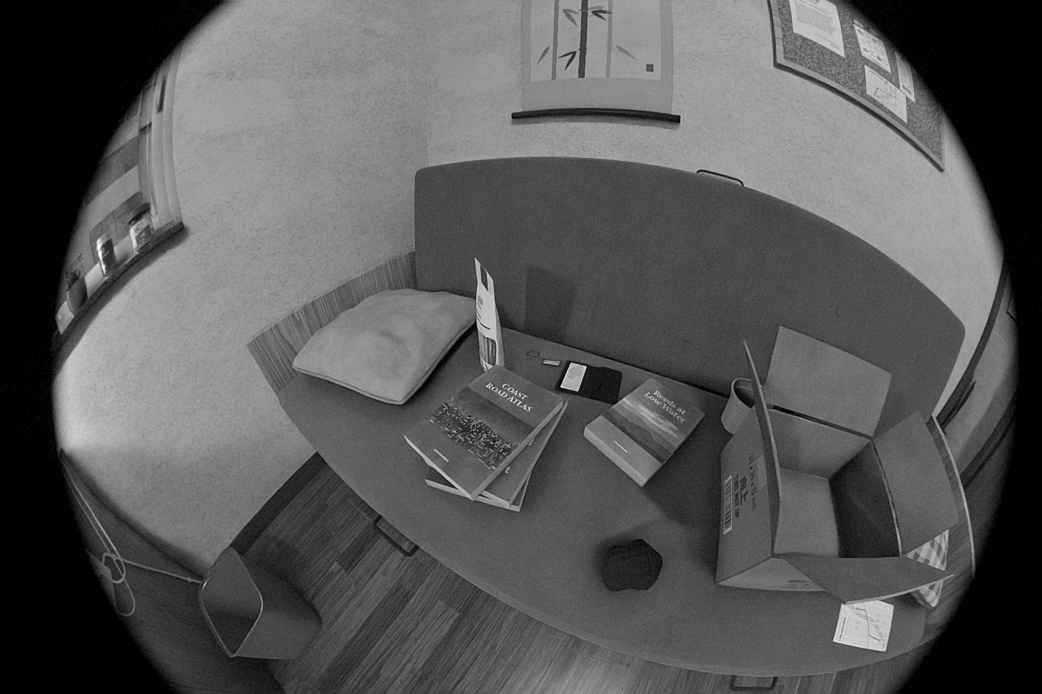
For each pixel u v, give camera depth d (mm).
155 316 235
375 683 348
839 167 298
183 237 253
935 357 211
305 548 600
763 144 393
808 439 336
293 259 569
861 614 130
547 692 386
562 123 598
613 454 432
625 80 448
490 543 340
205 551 361
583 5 318
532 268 692
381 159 675
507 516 372
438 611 540
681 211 476
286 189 462
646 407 497
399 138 688
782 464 388
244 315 483
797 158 361
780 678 262
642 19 301
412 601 551
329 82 377
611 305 641
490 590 307
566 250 631
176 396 322
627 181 497
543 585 297
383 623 488
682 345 596
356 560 612
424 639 475
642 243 545
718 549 309
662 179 462
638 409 494
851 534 235
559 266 657
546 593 288
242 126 253
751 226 417
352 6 222
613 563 279
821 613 177
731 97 359
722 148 458
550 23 387
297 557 570
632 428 461
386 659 411
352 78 424
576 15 349
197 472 383
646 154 562
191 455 367
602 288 633
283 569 524
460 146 759
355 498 767
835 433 303
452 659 443
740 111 372
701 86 378
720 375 580
